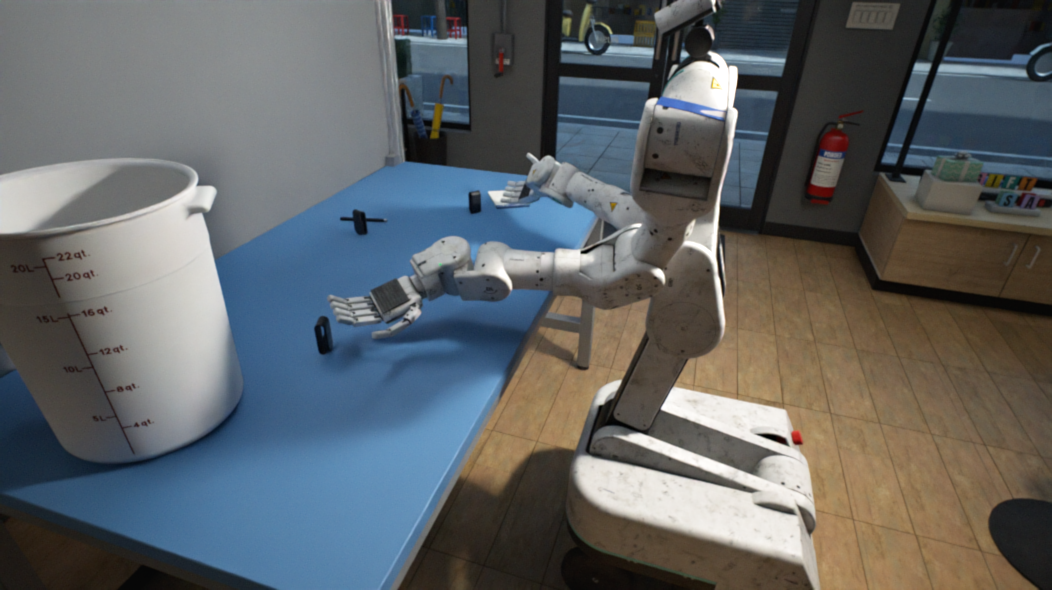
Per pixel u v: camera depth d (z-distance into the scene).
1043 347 2.563
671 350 1.200
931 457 1.958
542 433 2.025
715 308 1.123
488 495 1.781
